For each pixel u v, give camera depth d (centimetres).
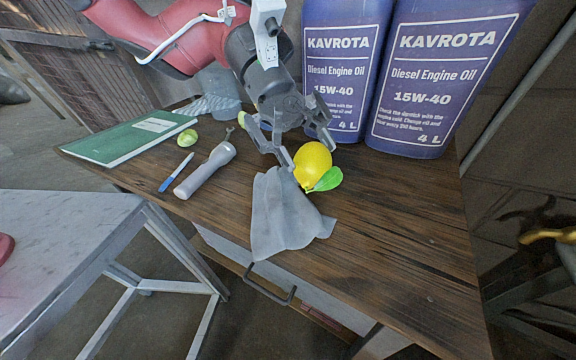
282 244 28.1
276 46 26.9
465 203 64.5
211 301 88.2
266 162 47.4
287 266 29.2
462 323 22.6
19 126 272.1
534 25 38.3
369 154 47.6
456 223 32.0
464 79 33.3
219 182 42.7
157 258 120.0
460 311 23.4
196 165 48.0
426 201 35.7
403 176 41.0
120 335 93.6
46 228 44.3
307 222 30.3
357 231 31.7
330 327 73.5
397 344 35.3
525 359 81.8
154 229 55.6
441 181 39.3
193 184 39.2
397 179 40.4
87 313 101.5
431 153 43.1
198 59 34.0
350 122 47.2
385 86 39.4
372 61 38.7
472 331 22.1
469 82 33.5
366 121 48.2
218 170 46.0
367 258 28.3
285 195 36.1
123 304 90.2
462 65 32.3
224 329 91.8
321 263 28.1
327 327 73.5
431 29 31.3
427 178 40.1
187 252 66.2
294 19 54.6
